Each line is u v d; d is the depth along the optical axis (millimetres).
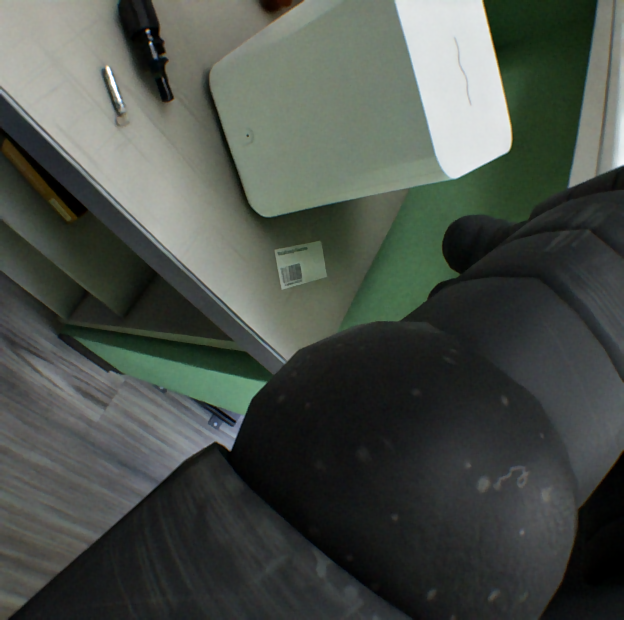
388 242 429
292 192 258
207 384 555
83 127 218
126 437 1105
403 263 394
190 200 268
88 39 216
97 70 221
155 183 250
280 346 323
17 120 202
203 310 312
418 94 181
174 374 618
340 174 229
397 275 389
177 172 260
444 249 92
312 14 195
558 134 380
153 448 1160
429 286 356
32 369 937
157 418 1170
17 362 913
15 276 815
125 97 234
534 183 358
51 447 965
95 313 780
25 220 551
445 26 198
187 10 258
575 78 422
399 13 169
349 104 206
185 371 554
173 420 1205
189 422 1242
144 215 246
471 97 217
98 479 1047
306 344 342
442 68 195
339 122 214
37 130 202
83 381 1025
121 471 1092
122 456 1095
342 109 209
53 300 872
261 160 263
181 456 1222
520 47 543
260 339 310
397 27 172
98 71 221
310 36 201
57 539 965
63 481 983
